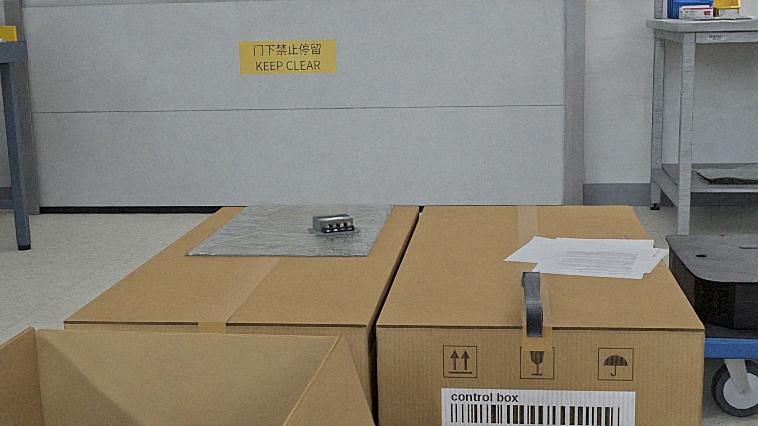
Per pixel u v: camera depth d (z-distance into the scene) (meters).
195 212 4.562
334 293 1.907
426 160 4.382
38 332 1.303
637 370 1.674
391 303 1.832
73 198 4.614
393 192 4.427
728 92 4.332
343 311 1.791
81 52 4.475
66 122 4.547
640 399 1.683
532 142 4.311
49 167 4.598
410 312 1.775
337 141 4.413
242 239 2.378
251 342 1.259
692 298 2.241
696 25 3.502
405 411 1.737
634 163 4.439
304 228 2.475
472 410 1.722
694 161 4.406
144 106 4.488
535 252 2.172
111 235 4.161
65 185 4.606
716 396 2.179
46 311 3.114
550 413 1.706
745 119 4.346
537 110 4.282
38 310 3.127
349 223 2.412
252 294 1.913
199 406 1.287
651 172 4.347
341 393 1.162
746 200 4.400
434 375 1.718
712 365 2.503
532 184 4.346
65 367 1.306
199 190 4.533
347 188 4.449
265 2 4.333
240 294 1.914
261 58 4.382
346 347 1.232
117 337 1.287
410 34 4.285
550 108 4.274
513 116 4.299
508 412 1.715
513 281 1.955
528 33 4.225
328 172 4.445
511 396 1.708
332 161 4.433
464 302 1.828
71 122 4.544
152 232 4.197
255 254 2.228
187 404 1.290
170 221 4.409
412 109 4.346
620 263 2.064
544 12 4.201
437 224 2.484
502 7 4.217
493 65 4.268
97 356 1.296
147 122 4.501
